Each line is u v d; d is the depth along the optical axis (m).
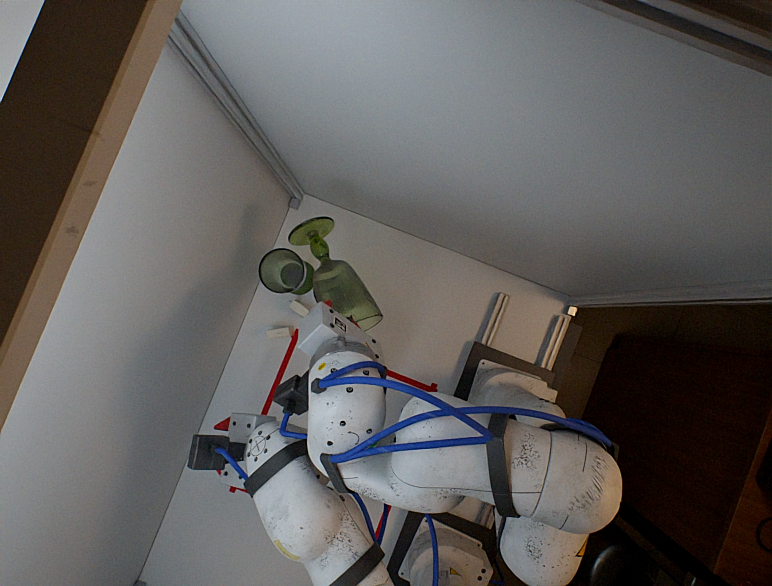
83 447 0.541
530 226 0.602
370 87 0.391
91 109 0.159
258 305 0.970
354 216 0.978
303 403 0.560
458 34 0.279
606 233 0.519
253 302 0.970
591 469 0.387
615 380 1.735
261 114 0.573
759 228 0.372
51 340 0.416
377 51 0.332
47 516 0.522
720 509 1.082
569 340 0.973
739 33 0.181
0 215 0.157
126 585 0.891
